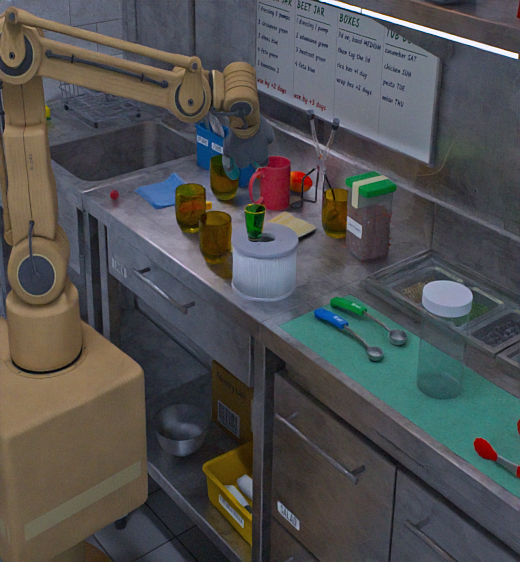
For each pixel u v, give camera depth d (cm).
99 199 242.4
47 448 178.6
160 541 278.9
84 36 165.1
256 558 218.3
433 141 214.5
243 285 198.8
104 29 317.5
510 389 171.8
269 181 235.4
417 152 219.2
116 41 166.1
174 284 222.4
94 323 262.8
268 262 194.9
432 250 213.7
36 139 175.0
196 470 251.9
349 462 181.2
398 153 223.9
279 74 254.6
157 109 305.1
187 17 286.8
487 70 199.3
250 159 189.3
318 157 235.0
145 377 312.9
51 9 303.1
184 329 223.0
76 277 339.3
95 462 188.1
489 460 154.3
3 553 184.7
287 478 200.2
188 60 168.5
